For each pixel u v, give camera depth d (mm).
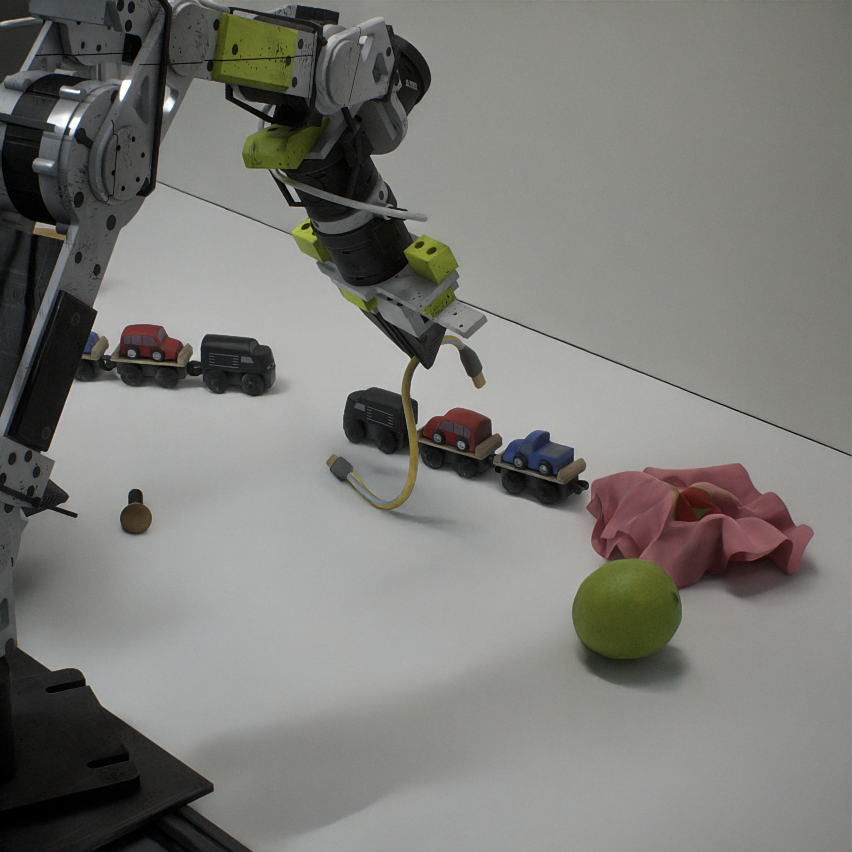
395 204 1414
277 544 1463
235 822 1157
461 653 1331
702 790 1195
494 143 1819
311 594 1398
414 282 1414
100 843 1098
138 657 1318
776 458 1612
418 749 1228
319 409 1680
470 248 1881
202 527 1485
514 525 1498
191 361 1714
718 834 1156
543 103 1761
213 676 1299
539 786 1195
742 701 1284
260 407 1681
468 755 1223
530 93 1769
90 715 1189
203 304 1891
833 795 1193
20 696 1206
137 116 1120
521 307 1853
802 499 1546
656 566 1314
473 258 1882
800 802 1186
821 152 1559
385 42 1350
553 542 1474
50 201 1102
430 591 1405
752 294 1648
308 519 1500
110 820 1112
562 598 1400
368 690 1287
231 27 1186
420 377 1745
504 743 1236
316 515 1506
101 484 1545
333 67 1291
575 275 1791
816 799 1189
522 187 1809
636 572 1298
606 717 1264
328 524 1493
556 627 1364
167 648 1329
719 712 1272
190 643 1335
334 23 1312
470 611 1381
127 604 1380
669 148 1670
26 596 1387
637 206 1714
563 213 1780
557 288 1812
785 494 1553
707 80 1621
